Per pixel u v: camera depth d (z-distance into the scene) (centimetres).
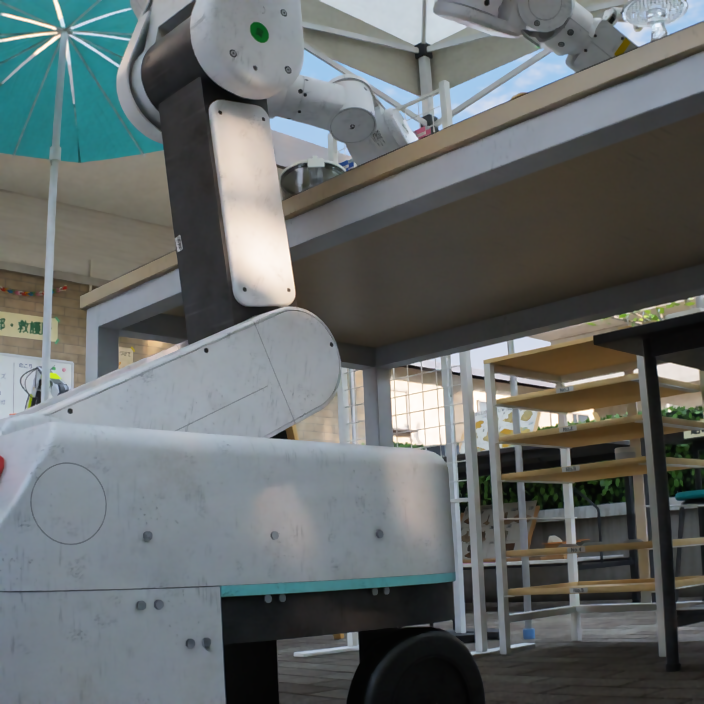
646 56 97.6
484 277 174.6
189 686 76.9
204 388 103.6
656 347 190.8
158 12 128.4
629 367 253.9
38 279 661.8
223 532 82.4
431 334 216.6
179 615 77.7
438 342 214.8
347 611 90.5
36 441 74.7
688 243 157.8
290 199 139.2
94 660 71.7
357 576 91.7
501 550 238.1
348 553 91.5
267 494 86.4
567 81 105.1
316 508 90.0
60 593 71.0
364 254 158.9
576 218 144.7
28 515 70.7
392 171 124.8
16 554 69.6
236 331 107.9
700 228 150.3
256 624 83.2
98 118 359.7
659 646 203.6
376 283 175.9
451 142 117.2
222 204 115.5
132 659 73.9
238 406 106.3
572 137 105.1
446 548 102.2
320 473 91.1
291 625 85.7
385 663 94.4
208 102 117.2
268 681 98.6
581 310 188.0
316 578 88.3
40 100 347.3
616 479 451.9
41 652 68.9
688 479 425.6
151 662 75.0
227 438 85.6
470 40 305.6
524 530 277.9
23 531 70.2
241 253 115.6
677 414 435.9
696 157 121.8
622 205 139.4
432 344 216.0
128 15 300.5
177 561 78.6
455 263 165.6
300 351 113.8
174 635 77.0
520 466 281.7
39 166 618.4
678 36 94.9
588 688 166.4
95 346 179.4
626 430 232.2
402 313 198.2
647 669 184.9
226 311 114.9
